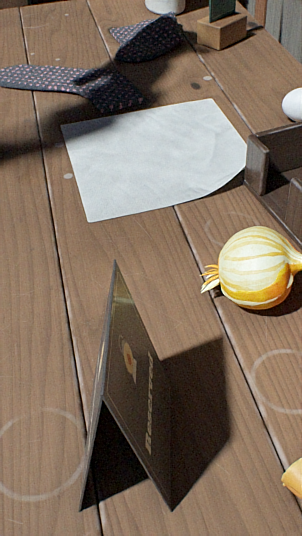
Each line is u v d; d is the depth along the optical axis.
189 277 0.539
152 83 0.838
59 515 0.381
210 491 0.387
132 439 0.320
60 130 0.755
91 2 1.106
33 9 1.098
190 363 0.466
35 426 0.432
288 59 0.870
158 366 0.419
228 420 0.426
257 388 0.445
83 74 0.855
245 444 0.411
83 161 0.692
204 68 0.864
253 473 0.395
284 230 0.577
